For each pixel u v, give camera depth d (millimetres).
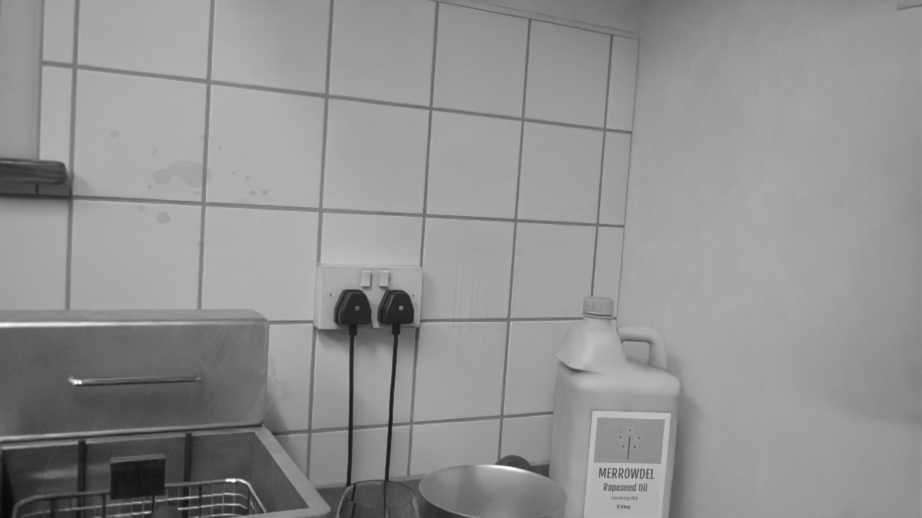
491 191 1174
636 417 1044
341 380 1097
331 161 1060
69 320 769
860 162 908
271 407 1056
